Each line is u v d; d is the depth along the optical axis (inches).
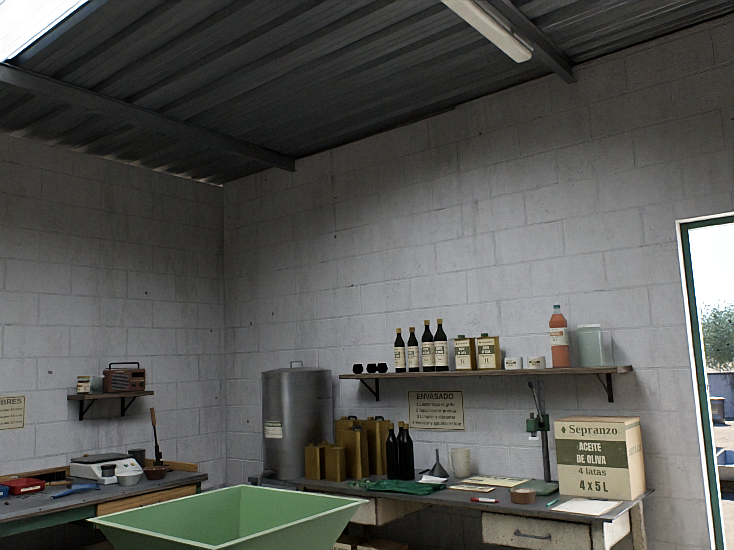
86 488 131.57
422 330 151.75
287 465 150.42
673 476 115.37
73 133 157.93
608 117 128.17
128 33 113.78
